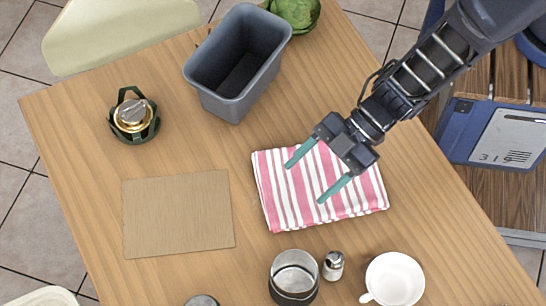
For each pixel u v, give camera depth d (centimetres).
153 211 132.8
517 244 196.8
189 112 142.6
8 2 248.4
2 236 209.1
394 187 134.9
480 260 128.2
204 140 139.7
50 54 161.1
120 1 155.6
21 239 208.7
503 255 128.6
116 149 139.0
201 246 129.6
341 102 143.4
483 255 128.7
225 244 129.7
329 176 134.7
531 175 199.3
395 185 135.1
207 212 132.7
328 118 119.6
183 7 162.6
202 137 140.0
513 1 79.1
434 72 101.8
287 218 129.8
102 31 160.6
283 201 132.4
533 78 134.1
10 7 247.5
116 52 167.0
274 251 129.3
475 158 161.8
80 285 202.4
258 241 130.2
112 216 132.6
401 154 138.0
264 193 132.2
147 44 168.1
